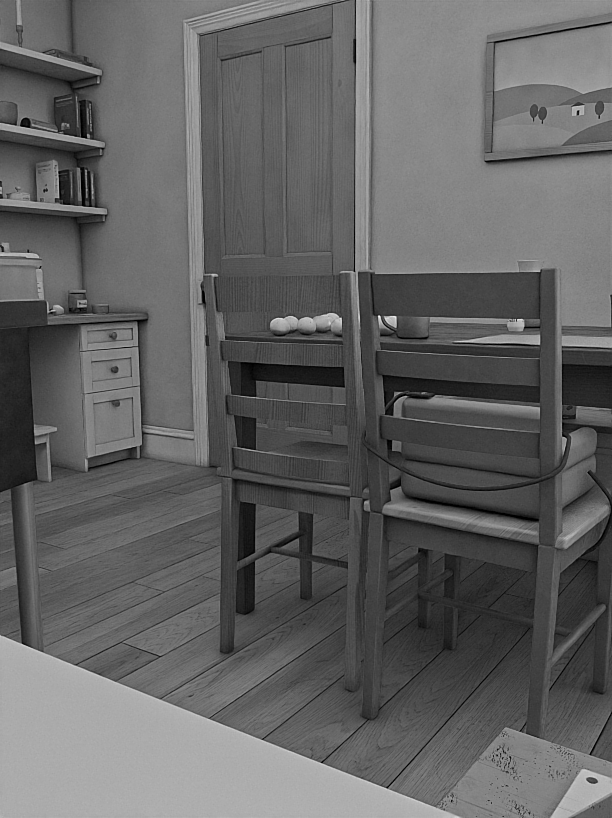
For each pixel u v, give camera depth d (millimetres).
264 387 3579
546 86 2684
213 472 3709
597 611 1599
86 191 3908
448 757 1451
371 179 3122
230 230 3567
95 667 1807
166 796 224
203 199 3617
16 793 225
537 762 656
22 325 1353
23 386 1418
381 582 1551
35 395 3863
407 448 1534
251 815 216
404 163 3033
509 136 2779
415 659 1838
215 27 3438
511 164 2801
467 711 1609
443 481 1495
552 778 634
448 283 1317
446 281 1318
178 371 3851
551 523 1317
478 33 2801
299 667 1804
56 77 3880
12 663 305
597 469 2411
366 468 1646
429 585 1752
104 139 3924
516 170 2794
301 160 3305
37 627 1489
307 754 1464
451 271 2986
